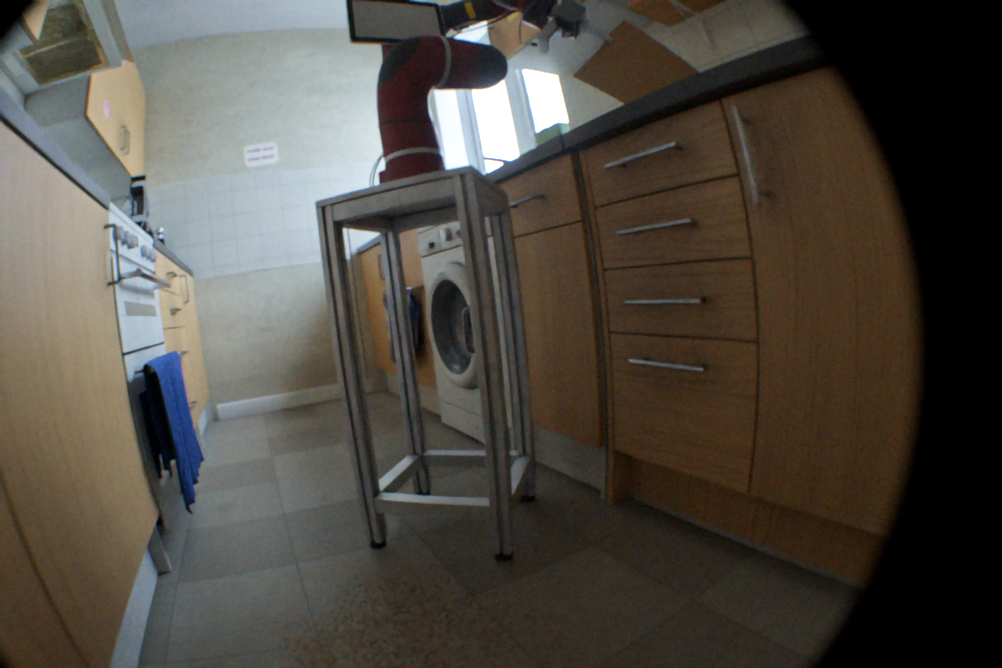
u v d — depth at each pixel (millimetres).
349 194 893
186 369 1824
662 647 524
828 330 473
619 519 963
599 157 896
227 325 2601
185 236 2466
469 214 812
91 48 1134
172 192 2409
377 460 1650
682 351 789
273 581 898
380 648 663
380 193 868
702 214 680
